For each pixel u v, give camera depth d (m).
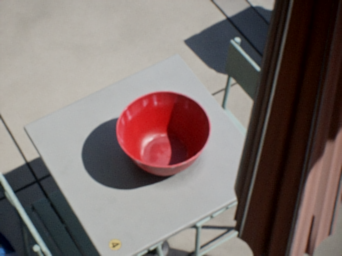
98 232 2.285
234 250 3.021
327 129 1.230
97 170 2.412
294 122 1.228
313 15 1.039
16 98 3.551
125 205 2.332
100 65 3.627
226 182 2.350
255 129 1.373
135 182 2.376
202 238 3.063
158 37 3.702
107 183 2.382
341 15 1.021
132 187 2.367
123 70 3.598
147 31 3.730
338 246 2.989
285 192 1.379
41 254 2.205
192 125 2.408
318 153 1.281
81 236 2.601
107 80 3.571
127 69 3.600
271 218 1.500
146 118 2.434
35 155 3.358
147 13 3.800
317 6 1.018
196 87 2.571
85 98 2.581
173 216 2.297
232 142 2.433
